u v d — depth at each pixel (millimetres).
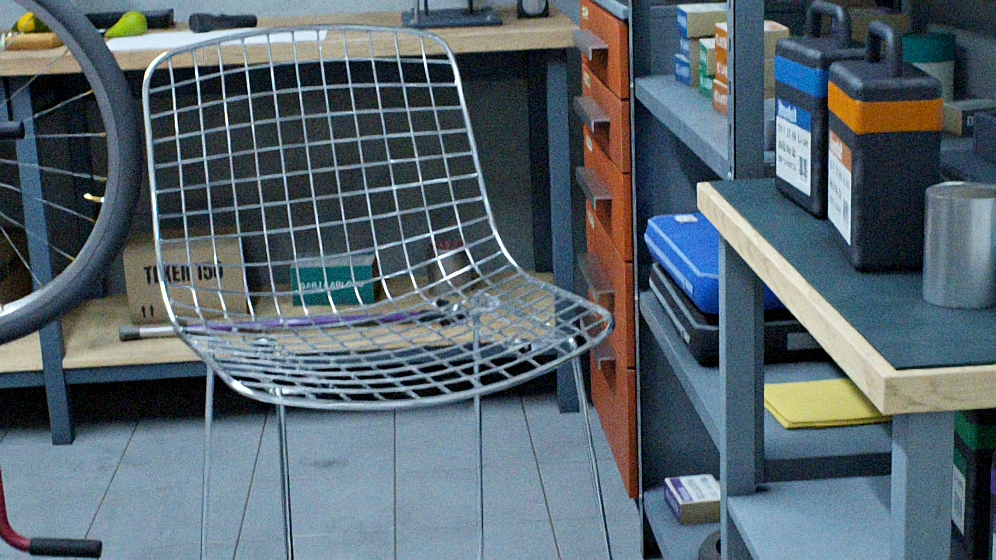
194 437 3580
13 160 3998
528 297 3862
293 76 3927
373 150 4052
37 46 3404
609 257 3014
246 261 4104
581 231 4143
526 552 2908
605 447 3408
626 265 2816
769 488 1897
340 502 3176
